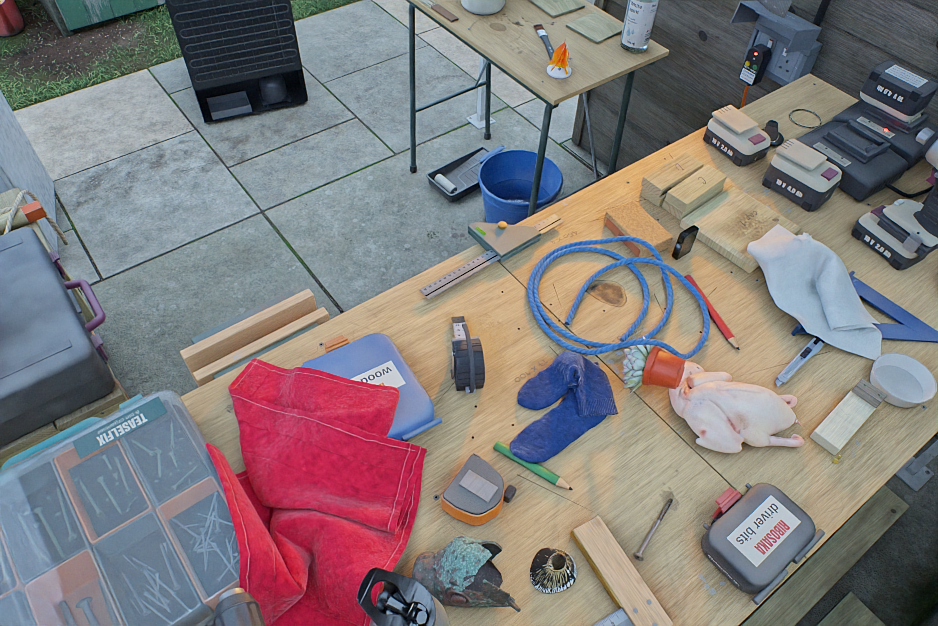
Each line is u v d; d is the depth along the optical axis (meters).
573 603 0.820
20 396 1.308
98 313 1.502
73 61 3.064
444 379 1.016
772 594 1.655
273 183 2.579
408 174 2.629
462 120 2.855
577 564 0.849
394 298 1.112
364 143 2.744
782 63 1.824
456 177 2.620
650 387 1.016
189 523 0.782
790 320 1.103
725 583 0.839
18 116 2.802
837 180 1.247
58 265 1.579
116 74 3.009
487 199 2.284
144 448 0.888
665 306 1.115
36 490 0.859
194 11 2.434
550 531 0.875
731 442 0.932
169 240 2.378
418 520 0.879
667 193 1.235
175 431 0.914
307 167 2.642
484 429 0.965
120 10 3.234
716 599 0.826
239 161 2.655
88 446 0.838
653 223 1.198
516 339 1.066
